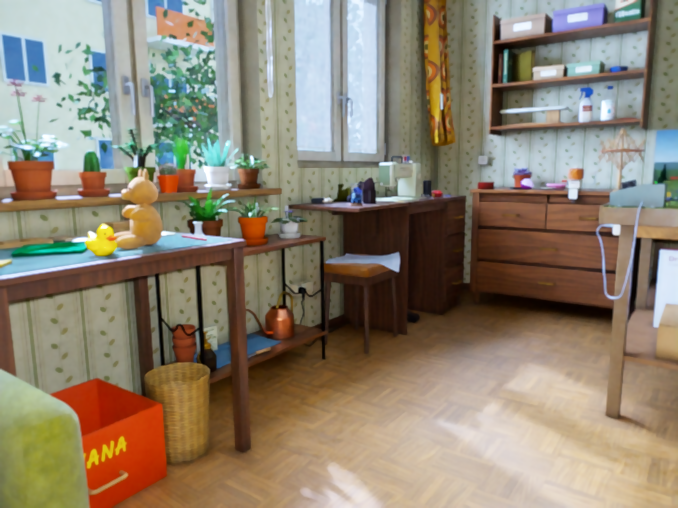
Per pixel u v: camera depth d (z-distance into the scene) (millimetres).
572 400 2113
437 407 2060
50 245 1438
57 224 1753
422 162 3910
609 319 3237
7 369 1116
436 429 1886
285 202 2686
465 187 3971
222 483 1571
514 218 3346
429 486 1547
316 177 2878
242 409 1716
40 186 1634
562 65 3287
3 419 707
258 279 2571
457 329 3060
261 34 2445
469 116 3878
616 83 3299
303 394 2190
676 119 3142
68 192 1894
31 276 1132
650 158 3247
